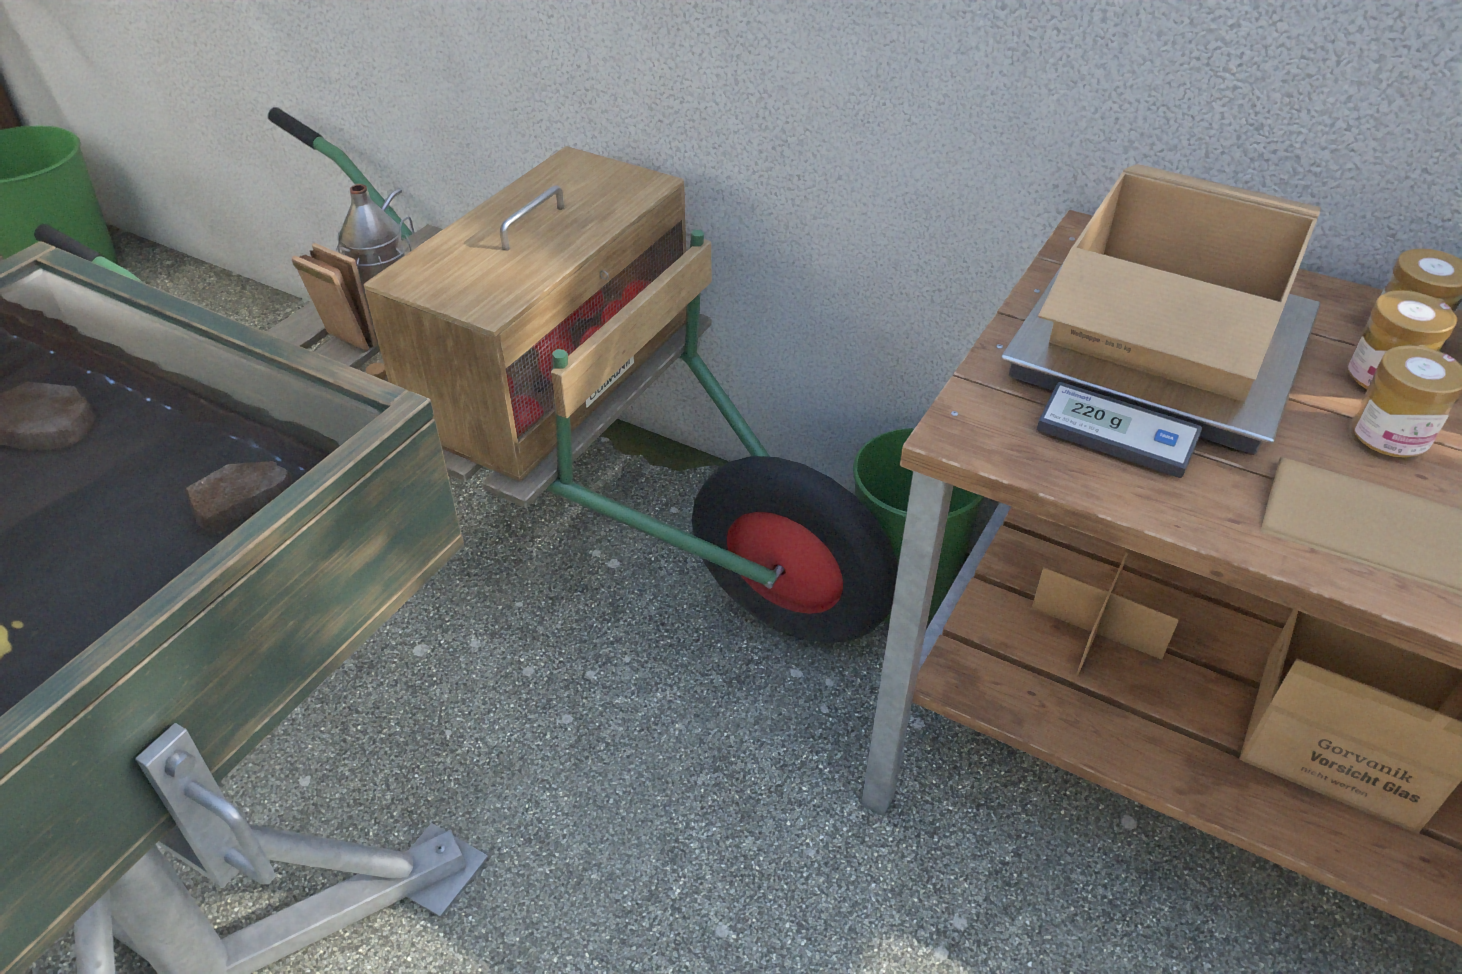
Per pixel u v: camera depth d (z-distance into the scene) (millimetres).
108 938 1280
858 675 1953
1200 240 1345
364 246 1905
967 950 1600
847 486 2219
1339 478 1169
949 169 1695
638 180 1853
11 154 2793
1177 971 1579
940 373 1935
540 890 1666
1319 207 1343
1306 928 1625
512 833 1733
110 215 3023
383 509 1076
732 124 1843
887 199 1780
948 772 1812
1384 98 1351
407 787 1792
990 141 1635
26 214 2649
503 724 1879
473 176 2224
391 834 1732
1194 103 1462
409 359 1686
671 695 1922
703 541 1826
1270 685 1503
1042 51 1520
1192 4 1394
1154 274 1181
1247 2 1362
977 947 1604
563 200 1779
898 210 1782
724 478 1836
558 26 1901
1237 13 1375
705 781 1800
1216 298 1154
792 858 1703
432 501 1141
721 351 2170
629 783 1797
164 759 909
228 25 2322
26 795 827
